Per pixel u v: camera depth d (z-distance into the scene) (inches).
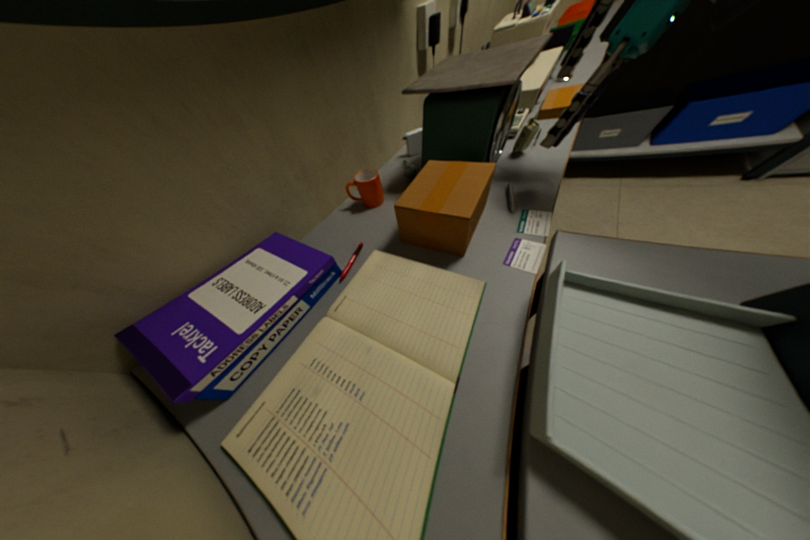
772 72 57.60
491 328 14.40
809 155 54.71
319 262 17.29
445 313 15.11
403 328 14.88
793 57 61.12
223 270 18.37
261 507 11.20
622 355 11.11
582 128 63.25
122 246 14.86
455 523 9.82
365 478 10.62
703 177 62.02
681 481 8.84
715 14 13.75
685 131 58.22
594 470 8.36
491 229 20.60
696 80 65.60
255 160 18.84
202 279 18.31
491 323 14.62
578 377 10.71
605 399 10.16
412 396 12.20
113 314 15.58
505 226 20.55
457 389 12.48
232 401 14.32
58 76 12.49
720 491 8.73
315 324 16.82
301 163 22.23
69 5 12.49
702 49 62.78
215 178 17.09
